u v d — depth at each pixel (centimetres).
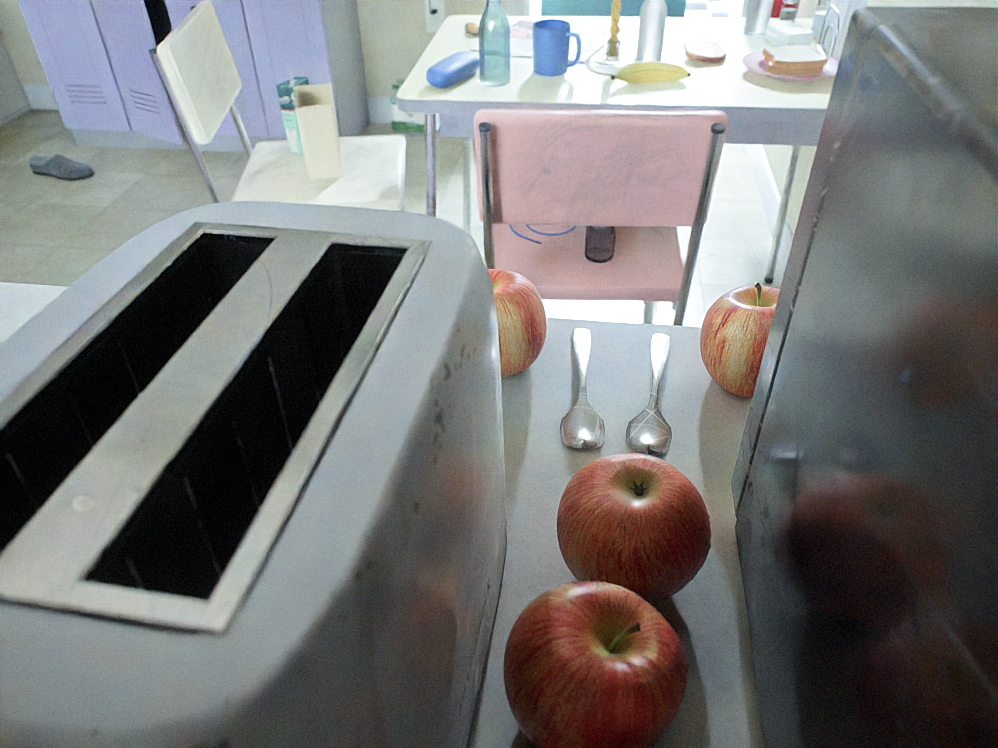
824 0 175.5
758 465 36.9
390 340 25.6
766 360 37.3
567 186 132.1
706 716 34.9
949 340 18.6
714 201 280.7
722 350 49.9
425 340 25.6
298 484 20.3
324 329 31.2
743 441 41.1
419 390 23.5
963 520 17.3
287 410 28.5
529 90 155.4
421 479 22.0
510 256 159.3
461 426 25.9
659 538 35.5
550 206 135.3
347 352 34.1
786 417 32.6
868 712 21.8
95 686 16.0
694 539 36.4
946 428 18.4
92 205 286.4
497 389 32.6
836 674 24.5
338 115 308.5
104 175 307.8
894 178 22.8
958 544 17.4
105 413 27.0
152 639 16.9
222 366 24.5
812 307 30.0
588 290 150.5
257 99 306.3
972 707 16.4
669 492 36.6
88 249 259.8
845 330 26.0
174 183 300.9
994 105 19.4
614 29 159.4
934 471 18.8
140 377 28.7
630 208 134.5
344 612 17.8
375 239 31.0
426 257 29.9
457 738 29.8
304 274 28.9
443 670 25.9
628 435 49.4
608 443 49.1
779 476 33.0
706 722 34.7
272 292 27.9
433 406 23.5
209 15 186.9
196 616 17.2
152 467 20.9
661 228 167.9
